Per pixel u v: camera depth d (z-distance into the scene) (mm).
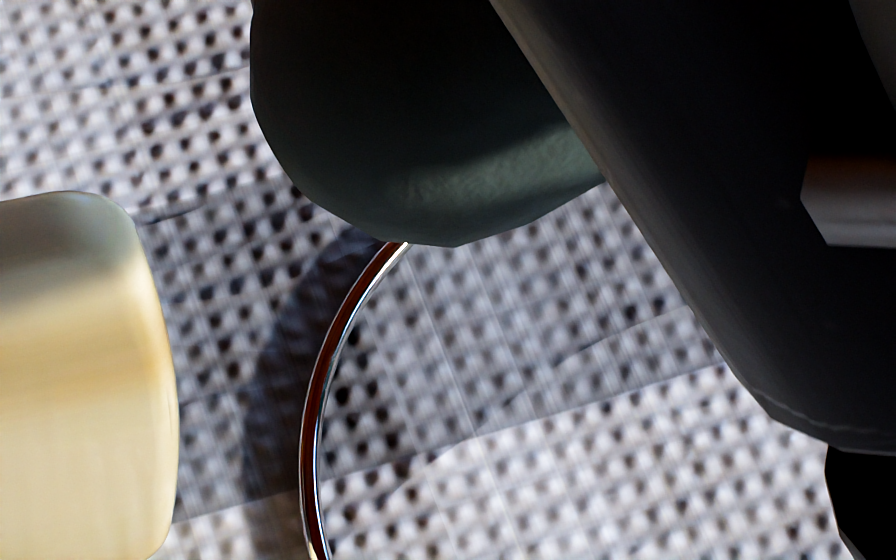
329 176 99
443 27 95
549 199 100
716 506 159
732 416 162
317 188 100
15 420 132
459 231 100
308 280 166
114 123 172
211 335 163
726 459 160
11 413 132
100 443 137
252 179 170
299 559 155
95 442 137
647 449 161
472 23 94
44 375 129
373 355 163
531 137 96
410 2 95
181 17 177
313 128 98
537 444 160
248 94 174
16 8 177
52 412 133
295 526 156
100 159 170
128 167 170
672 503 159
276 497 157
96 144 171
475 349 164
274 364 162
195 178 170
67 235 120
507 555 156
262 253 167
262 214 168
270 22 99
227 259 166
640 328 165
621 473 160
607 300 166
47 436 135
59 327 125
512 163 97
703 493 159
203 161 171
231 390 161
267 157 171
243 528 156
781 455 161
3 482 138
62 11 177
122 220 123
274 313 164
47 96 173
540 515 158
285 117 99
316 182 100
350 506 157
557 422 161
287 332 164
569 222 169
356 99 96
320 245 167
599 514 158
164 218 168
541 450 160
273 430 160
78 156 170
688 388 163
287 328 164
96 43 175
